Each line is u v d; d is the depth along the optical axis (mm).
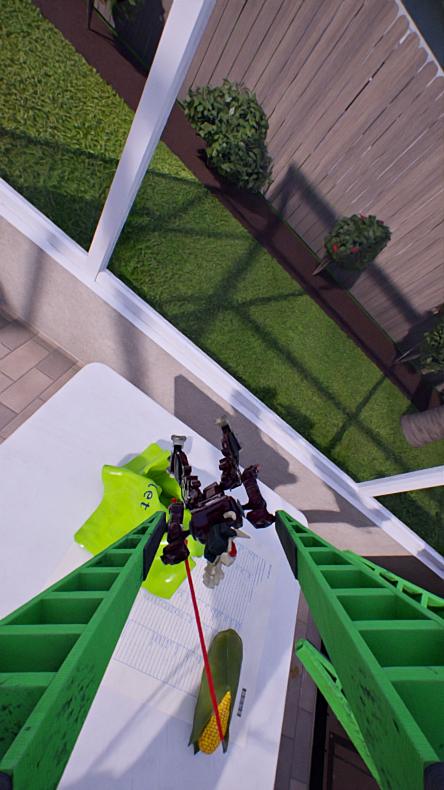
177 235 2239
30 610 81
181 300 1964
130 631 447
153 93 629
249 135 2691
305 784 1175
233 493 666
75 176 1833
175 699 445
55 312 1182
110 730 390
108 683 408
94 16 3003
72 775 355
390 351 4183
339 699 131
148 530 133
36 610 82
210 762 438
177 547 153
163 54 582
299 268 3447
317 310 3268
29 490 446
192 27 545
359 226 2952
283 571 658
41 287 1111
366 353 3580
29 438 475
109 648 81
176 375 1197
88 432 533
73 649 66
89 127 2156
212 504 156
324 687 138
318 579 93
